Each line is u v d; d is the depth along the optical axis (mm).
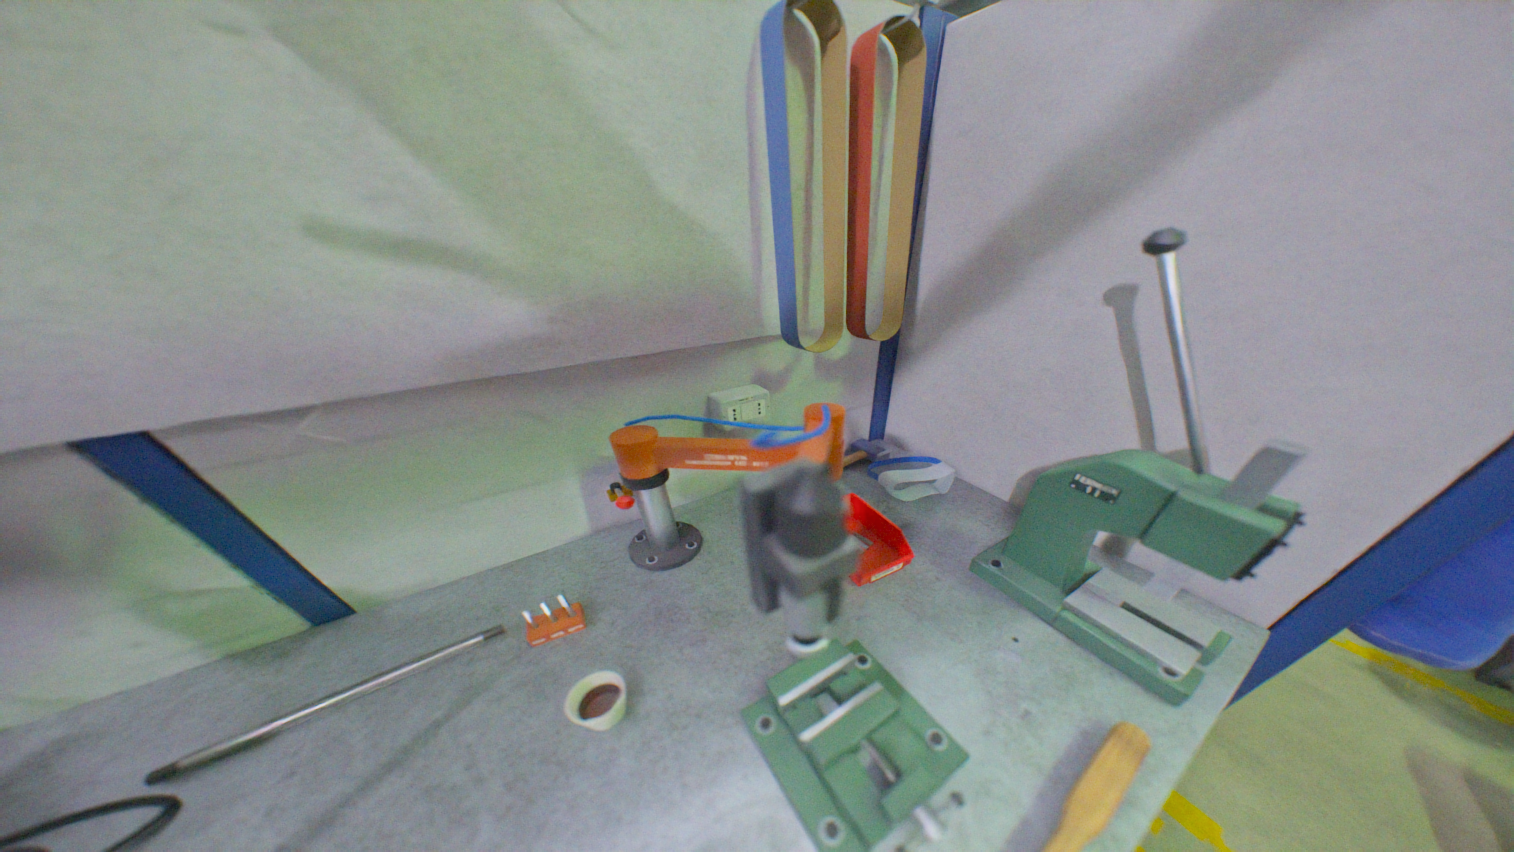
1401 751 1067
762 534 306
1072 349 664
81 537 435
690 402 749
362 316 451
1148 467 462
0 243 322
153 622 502
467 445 588
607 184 508
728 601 623
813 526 262
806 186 642
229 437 457
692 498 869
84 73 307
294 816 398
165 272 369
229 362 416
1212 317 521
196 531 480
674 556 691
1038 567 610
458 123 417
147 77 320
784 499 263
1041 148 601
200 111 339
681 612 606
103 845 380
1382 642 498
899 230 719
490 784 419
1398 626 486
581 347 586
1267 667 604
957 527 771
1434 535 442
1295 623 561
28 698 476
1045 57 561
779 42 486
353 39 360
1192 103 471
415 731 464
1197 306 528
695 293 634
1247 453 540
